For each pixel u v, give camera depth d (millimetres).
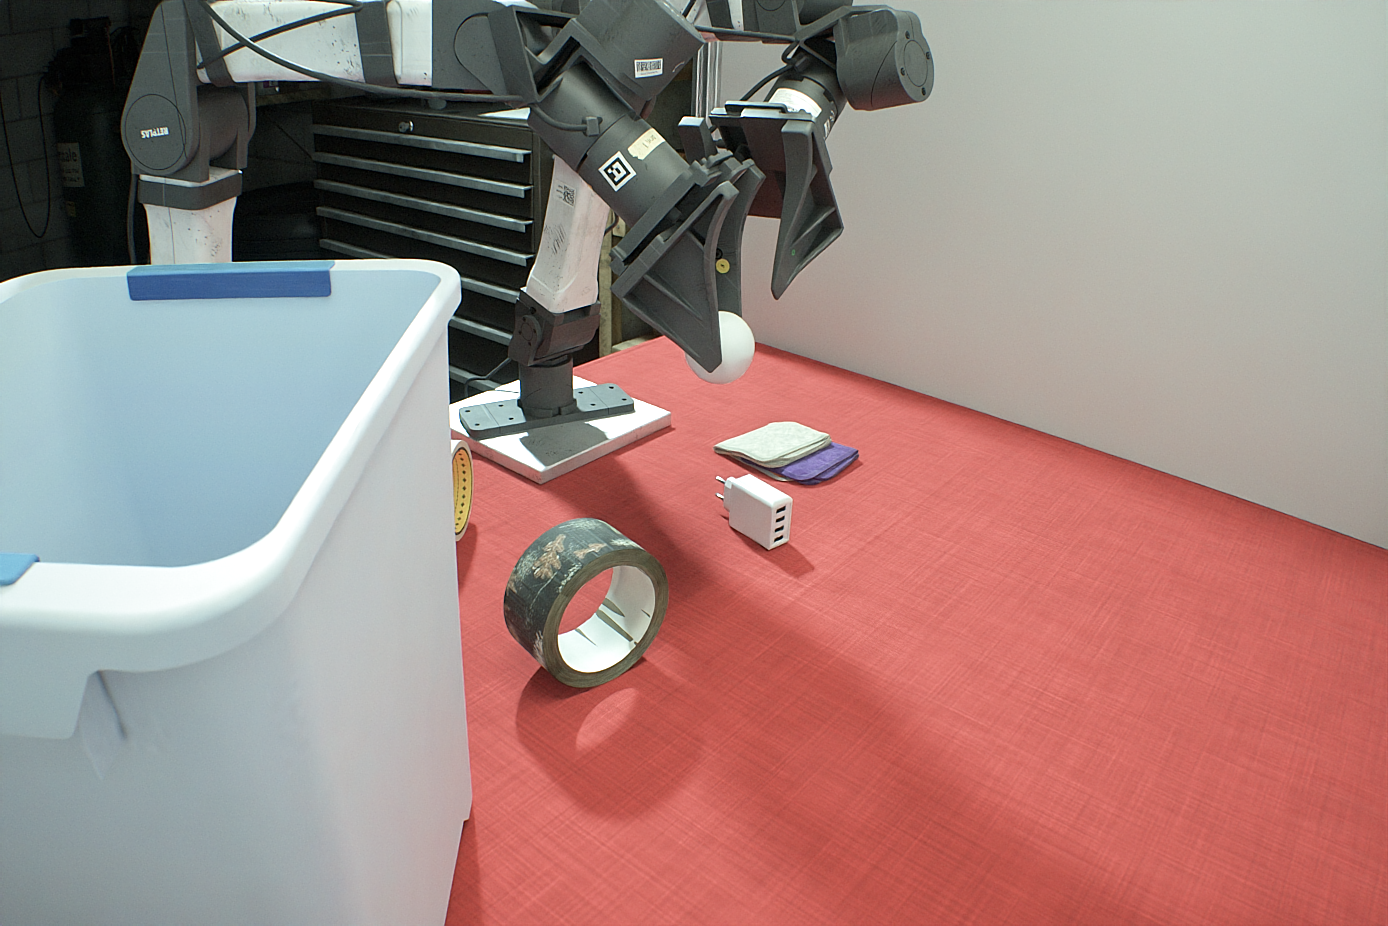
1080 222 1042
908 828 590
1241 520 970
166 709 248
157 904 294
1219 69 885
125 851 280
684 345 621
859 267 1255
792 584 841
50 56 3823
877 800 612
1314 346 912
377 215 2392
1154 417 1058
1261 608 819
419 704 431
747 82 1269
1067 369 1111
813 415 1176
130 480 516
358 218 2405
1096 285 1054
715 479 1015
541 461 999
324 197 2522
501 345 2247
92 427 497
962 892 543
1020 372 1153
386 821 366
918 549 901
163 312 478
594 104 590
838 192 1237
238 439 510
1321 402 924
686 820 593
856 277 1263
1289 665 741
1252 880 539
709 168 586
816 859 567
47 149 3965
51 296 463
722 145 725
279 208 2911
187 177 626
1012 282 1122
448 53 574
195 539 533
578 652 721
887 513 962
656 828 586
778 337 1380
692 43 574
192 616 214
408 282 481
